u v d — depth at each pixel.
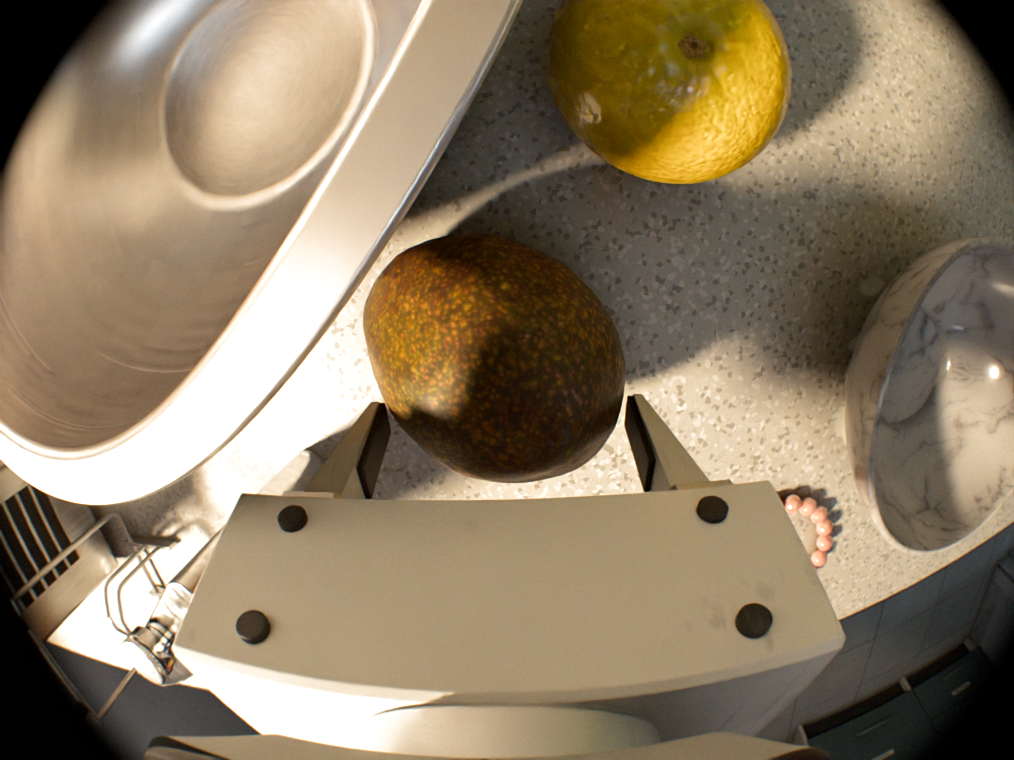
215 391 0.073
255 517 0.086
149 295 0.167
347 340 0.201
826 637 0.060
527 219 0.185
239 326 0.069
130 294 0.163
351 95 0.172
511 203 0.183
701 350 0.195
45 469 0.083
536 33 0.163
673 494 0.092
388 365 0.137
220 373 0.072
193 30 0.159
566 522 0.087
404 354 0.133
